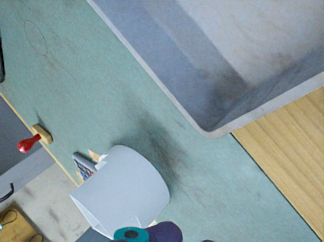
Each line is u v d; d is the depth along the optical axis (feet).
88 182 1.296
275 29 0.634
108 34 1.058
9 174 4.316
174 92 0.791
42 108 2.018
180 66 0.827
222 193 1.156
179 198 1.423
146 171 1.376
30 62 1.695
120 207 1.251
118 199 1.260
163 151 1.270
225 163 1.037
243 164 0.977
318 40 0.587
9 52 1.836
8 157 4.119
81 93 1.478
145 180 1.355
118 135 1.470
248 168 0.971
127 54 1.052
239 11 0.666
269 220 1.055
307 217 0.916
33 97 2.015
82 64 1.305
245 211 1.122
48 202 7.198
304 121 0.731
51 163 6.530
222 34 0.732
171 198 1.481
